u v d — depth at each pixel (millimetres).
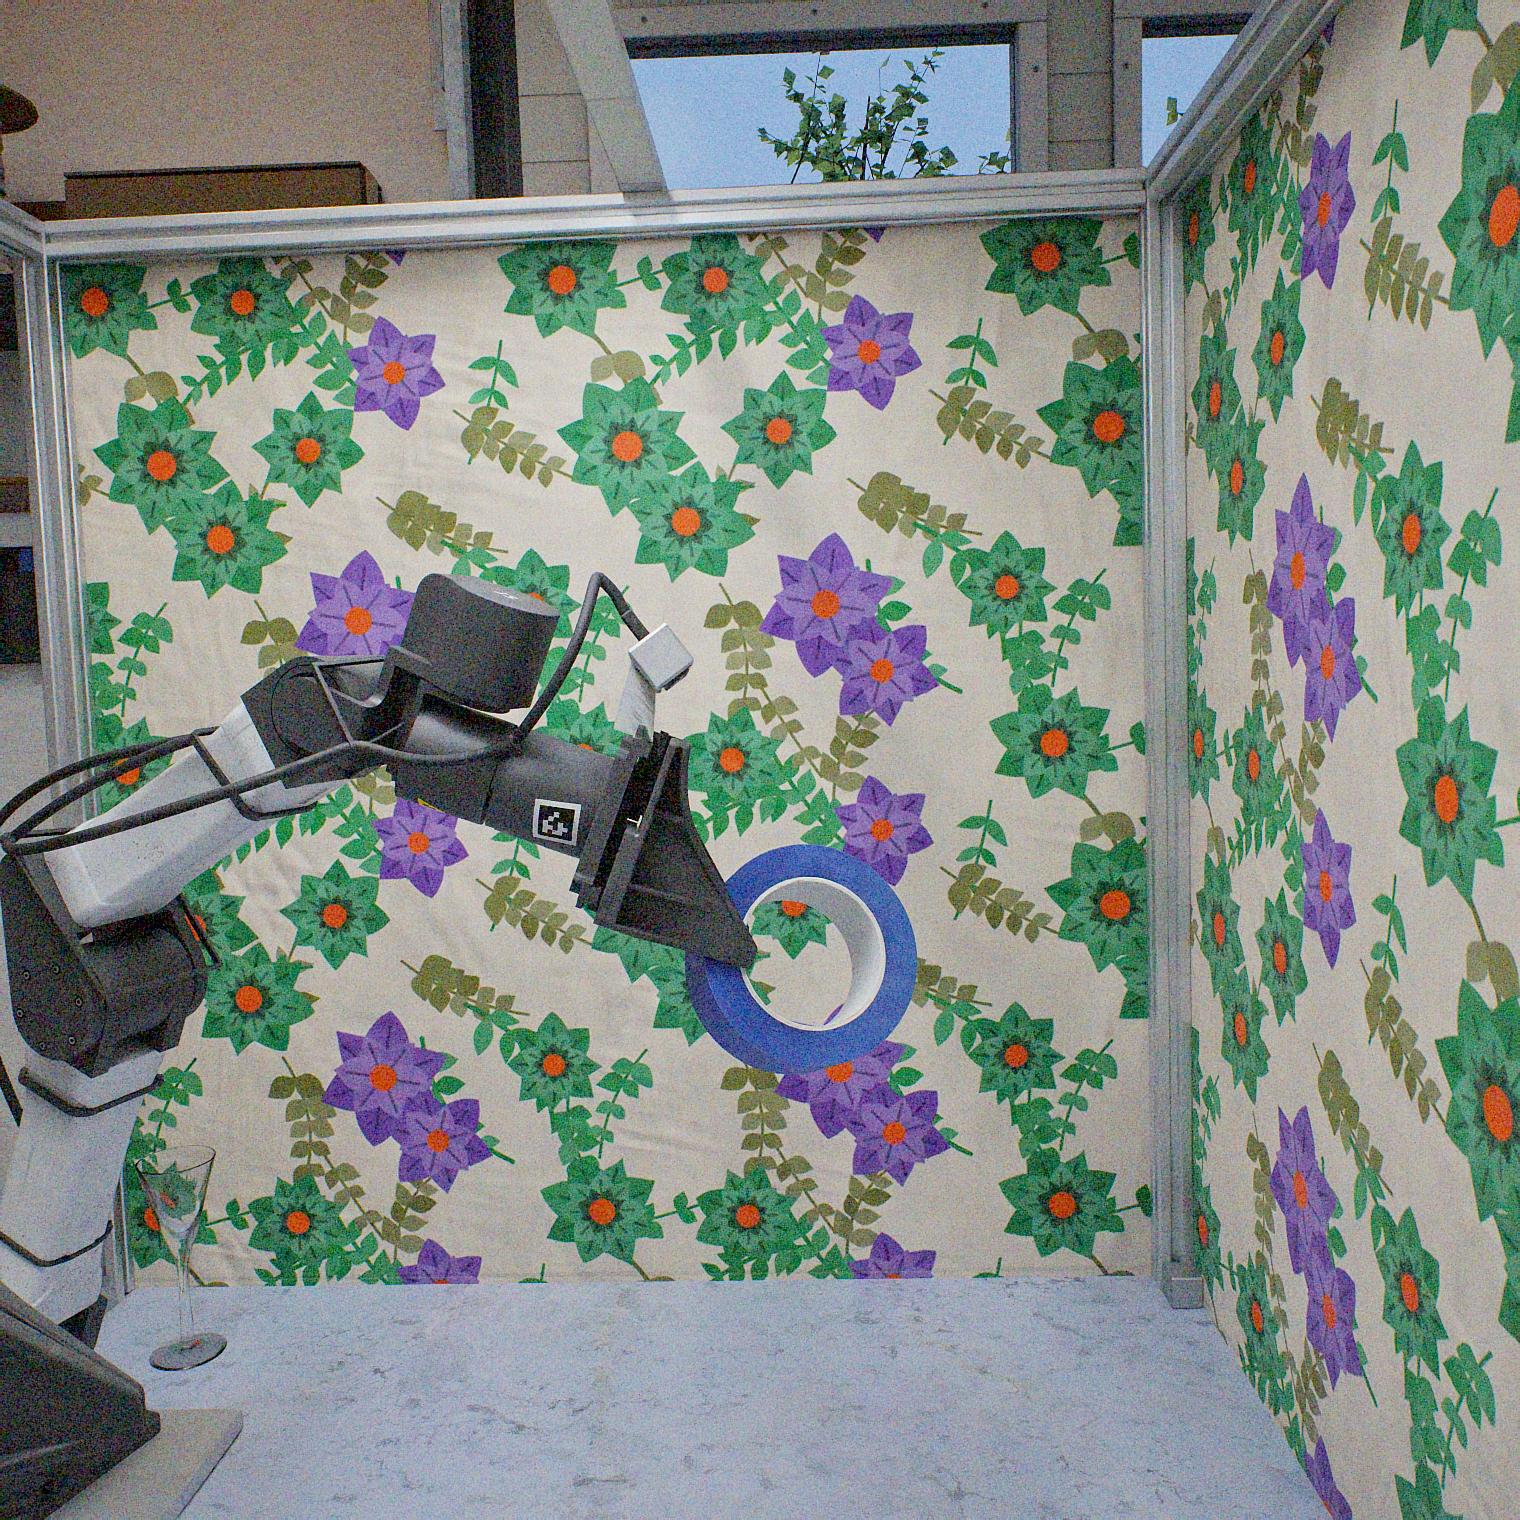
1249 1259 970
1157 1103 1108
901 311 1097
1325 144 769
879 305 1097
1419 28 650
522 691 661
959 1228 1152
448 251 1109
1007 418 1099
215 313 1122
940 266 1093
